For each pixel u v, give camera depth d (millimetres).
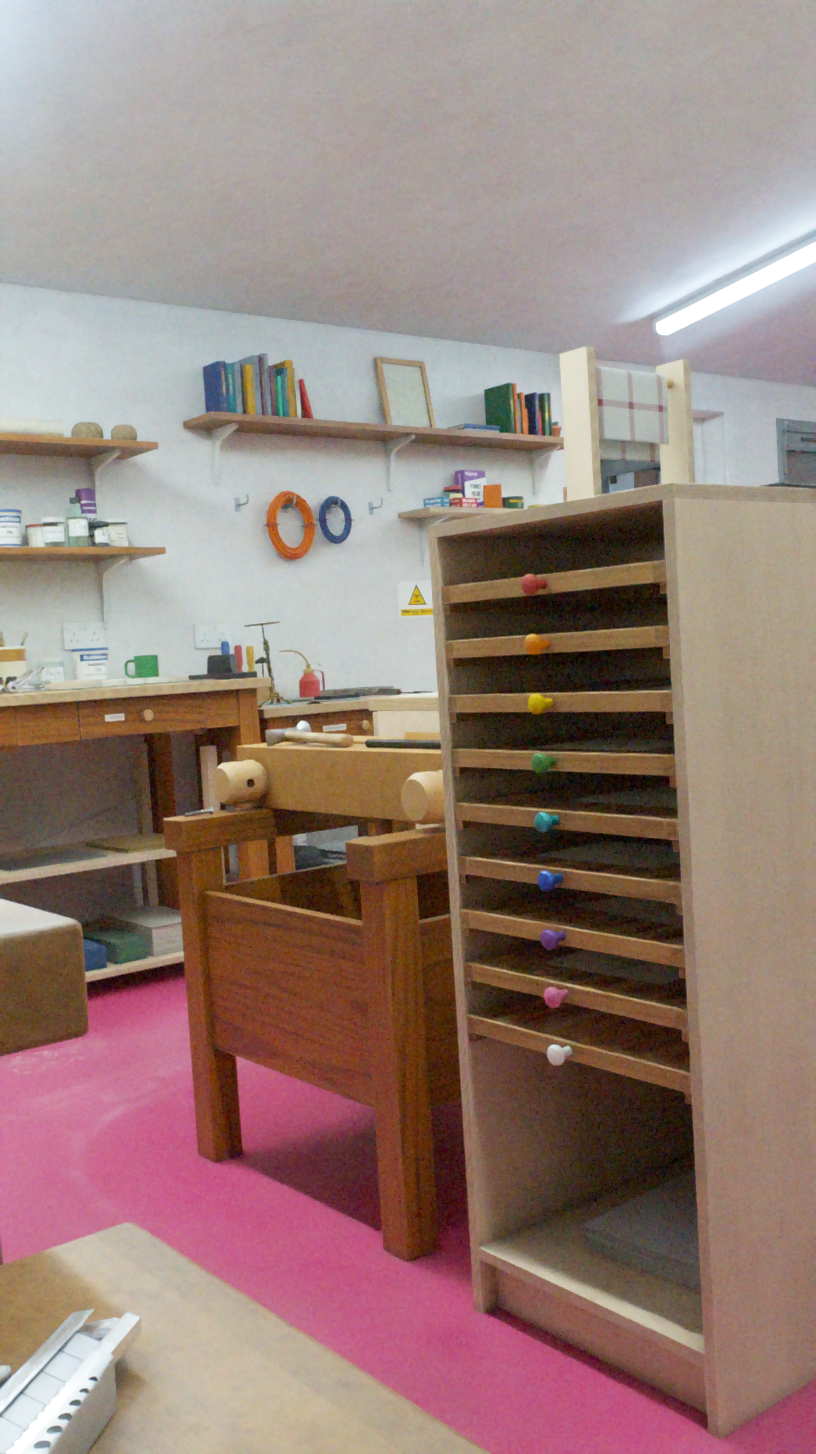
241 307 4747
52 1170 2557
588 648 1634
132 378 4539
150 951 4044
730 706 1573
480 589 1780
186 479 4671
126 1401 339
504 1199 1929
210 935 2512
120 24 3030
